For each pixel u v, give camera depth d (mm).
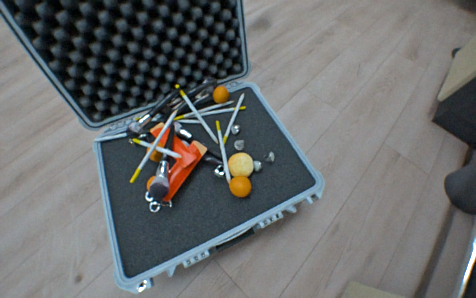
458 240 524
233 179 414
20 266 479
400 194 594
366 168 636
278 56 902
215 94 525
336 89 806
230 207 425
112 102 491
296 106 758
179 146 440
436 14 1181
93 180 605
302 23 1046
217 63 536
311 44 953
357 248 520
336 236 536
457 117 657
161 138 457
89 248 511
